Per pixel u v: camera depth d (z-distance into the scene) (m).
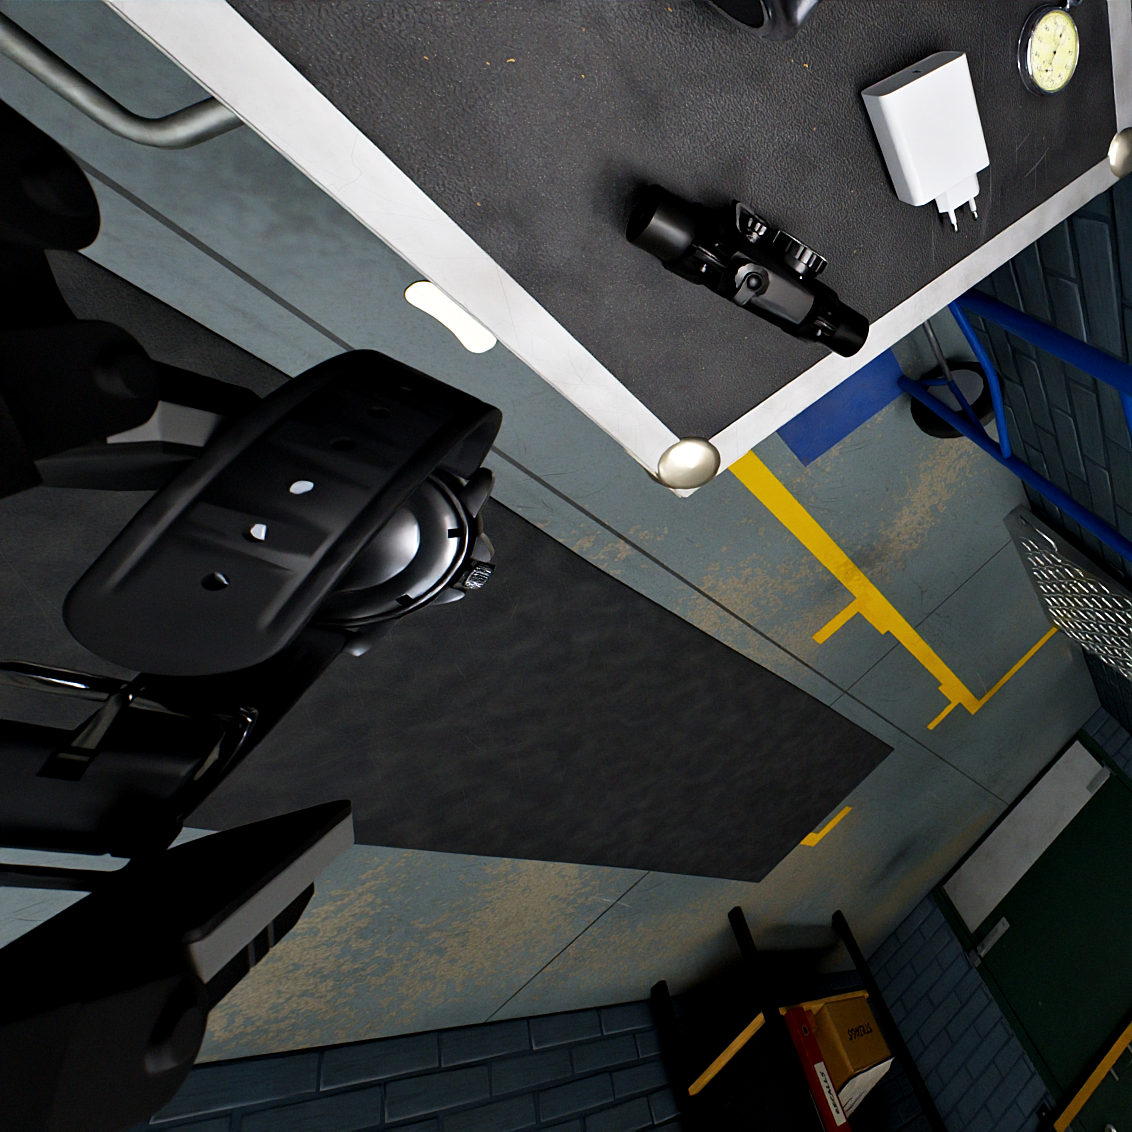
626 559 0.976
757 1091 1.514
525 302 0.274
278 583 0.077
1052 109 0.414
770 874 1.818
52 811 0.071
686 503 0.996
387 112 0.220
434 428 0.093
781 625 1.296
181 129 0.211
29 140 0.056
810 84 0.307
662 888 1.492
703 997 1.899
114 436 0.067
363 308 0.631
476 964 1.208
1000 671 2.183
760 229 0.291
